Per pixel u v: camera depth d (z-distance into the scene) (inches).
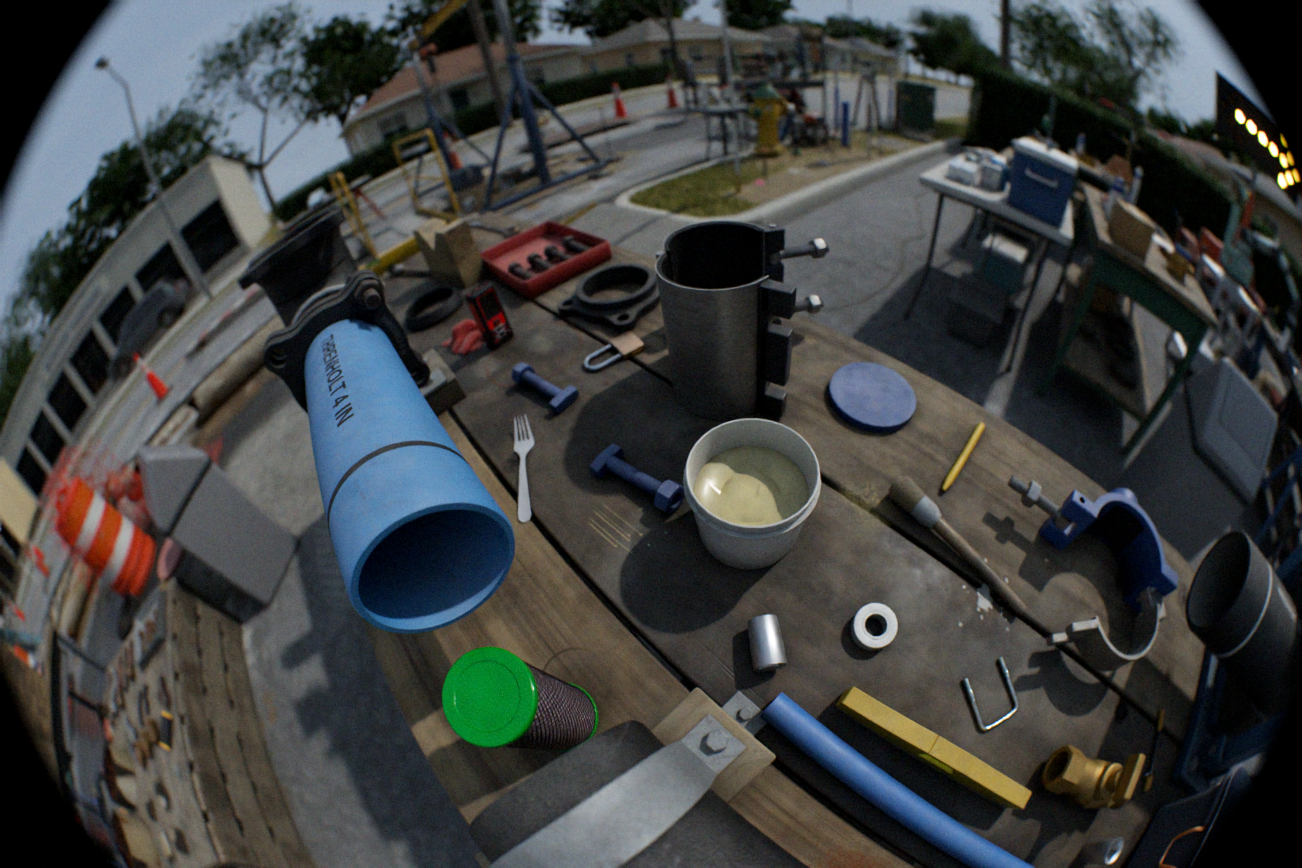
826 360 23.43
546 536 40.76
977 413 19.21
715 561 16.66
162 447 35.83
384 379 12.46
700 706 9.07
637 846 4.65
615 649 14.80
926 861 7.16
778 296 15.93
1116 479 39.13
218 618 41.91
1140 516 10.25
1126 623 9.72
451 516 13.08
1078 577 12.15
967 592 13.55
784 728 11.23
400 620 9.65
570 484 20.24
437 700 13.77
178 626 30.84
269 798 25.54
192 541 36.47
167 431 119.80
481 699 8.58
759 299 16.57
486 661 9.25
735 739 8.33
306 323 14.57
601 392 24.22
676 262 21.16
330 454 9.78
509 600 16.61
